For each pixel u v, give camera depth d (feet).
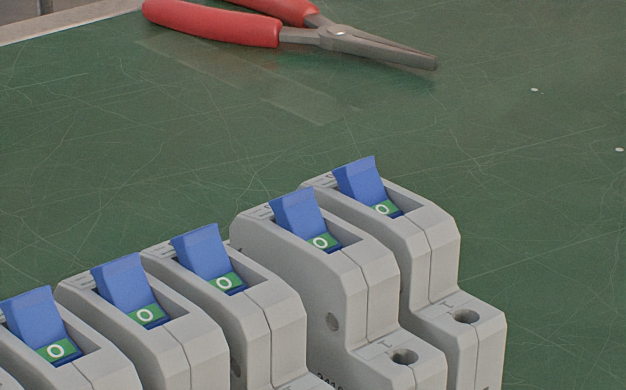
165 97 1.928
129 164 1.744
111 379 0.964
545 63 2.051
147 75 1.996
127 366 0.973
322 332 1.125
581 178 1.722
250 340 1.029
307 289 1.122
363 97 1.935
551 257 1.550
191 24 2.119
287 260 1.131
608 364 1.367
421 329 1.156
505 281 1.503
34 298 1.002
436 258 1.158
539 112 1.896
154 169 1.732
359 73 2.010
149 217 1.623
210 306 1.052
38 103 1.906
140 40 2.116
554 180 1.716
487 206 1.655
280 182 1.705
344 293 1.086
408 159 1.764
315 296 1.117
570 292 1.485
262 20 2.079
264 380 1.056
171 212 1.634
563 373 1.352
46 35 2.131
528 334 1.412
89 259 1.536
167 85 1.965
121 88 1.954
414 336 1.126
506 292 1.484
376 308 1.114
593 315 1.445
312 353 1.145
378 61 2.051
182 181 1.704
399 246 1.144
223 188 1.689
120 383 0.968
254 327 1.033
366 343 1.117
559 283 1.501
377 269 1.105
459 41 2.125
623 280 1.508
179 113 1.881
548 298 1.474
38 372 0.961
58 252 1.549
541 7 2.261
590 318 1.440
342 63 2.043
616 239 1.587
